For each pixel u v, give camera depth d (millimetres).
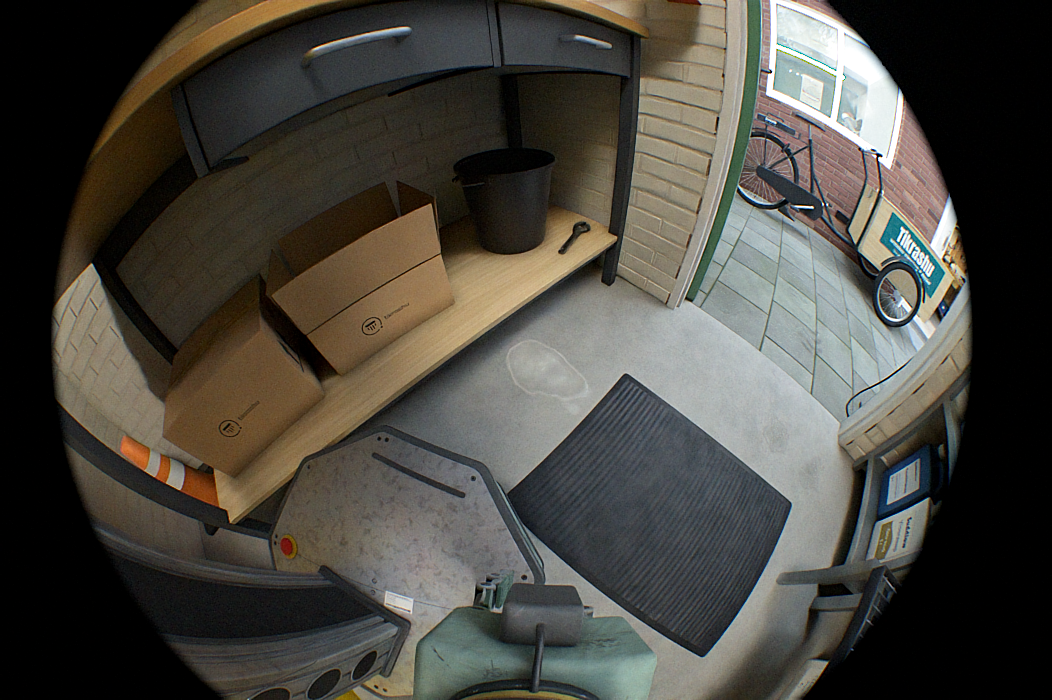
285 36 99
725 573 381
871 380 550
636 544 490
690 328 870
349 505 368
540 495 597
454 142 811
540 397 768
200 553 345
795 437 551
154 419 385
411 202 609
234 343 360
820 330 784
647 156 662
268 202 514
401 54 207
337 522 347
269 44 94
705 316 898
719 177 531
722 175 534
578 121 745
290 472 438
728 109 382
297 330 652
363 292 512
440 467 413
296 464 451
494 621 85
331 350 535
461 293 731
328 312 479
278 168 482
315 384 534
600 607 407
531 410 746
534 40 285
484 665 50
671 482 569
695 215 662
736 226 1347
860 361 628
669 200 699
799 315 855
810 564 282
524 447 682
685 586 392
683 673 226
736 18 172
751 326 848
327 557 304
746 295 954
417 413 763
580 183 920
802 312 864
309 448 476
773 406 636
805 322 826
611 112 638
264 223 539
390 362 607
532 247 822
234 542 443
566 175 941
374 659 164
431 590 286
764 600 285
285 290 376
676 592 389
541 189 679
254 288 473
